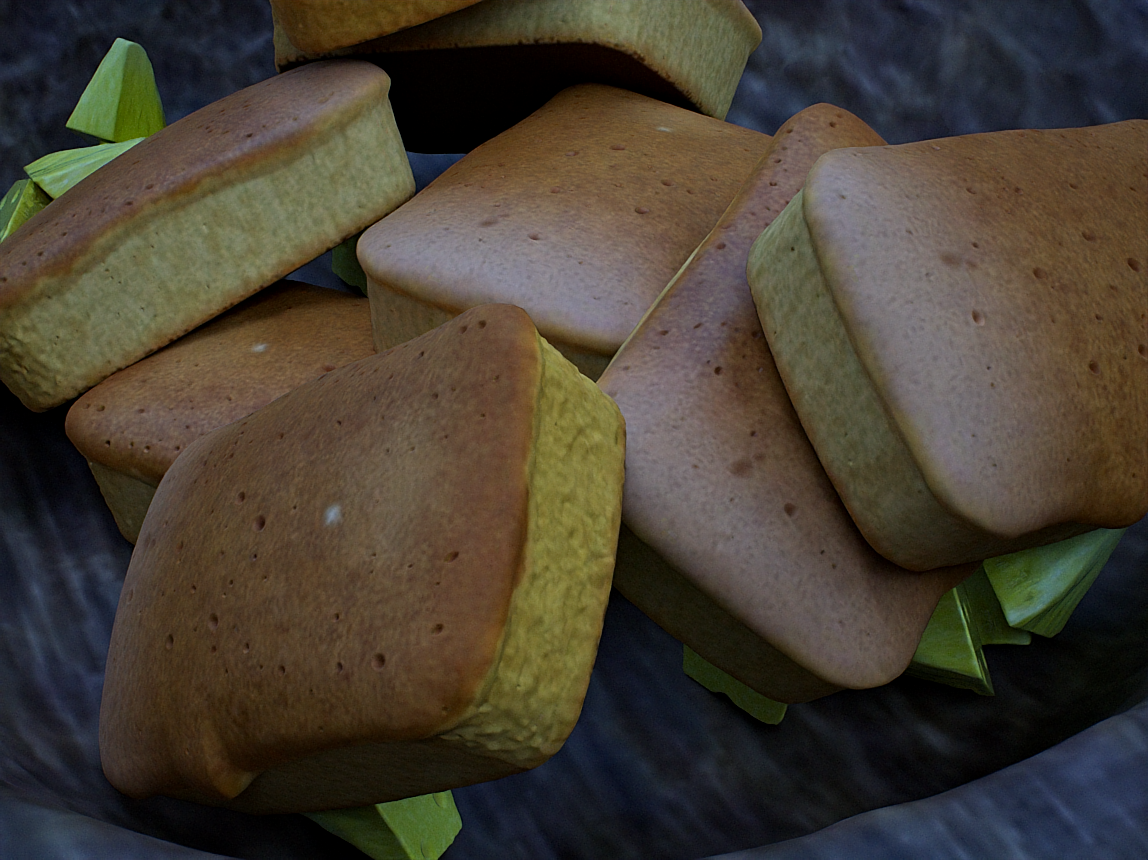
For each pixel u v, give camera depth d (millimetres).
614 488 341
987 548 358
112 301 451
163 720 358
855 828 306
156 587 370
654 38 481
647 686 418
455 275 414
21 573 448
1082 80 509
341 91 455
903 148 362
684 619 370
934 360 338
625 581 373
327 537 336
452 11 462
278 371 441
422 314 422
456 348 335
